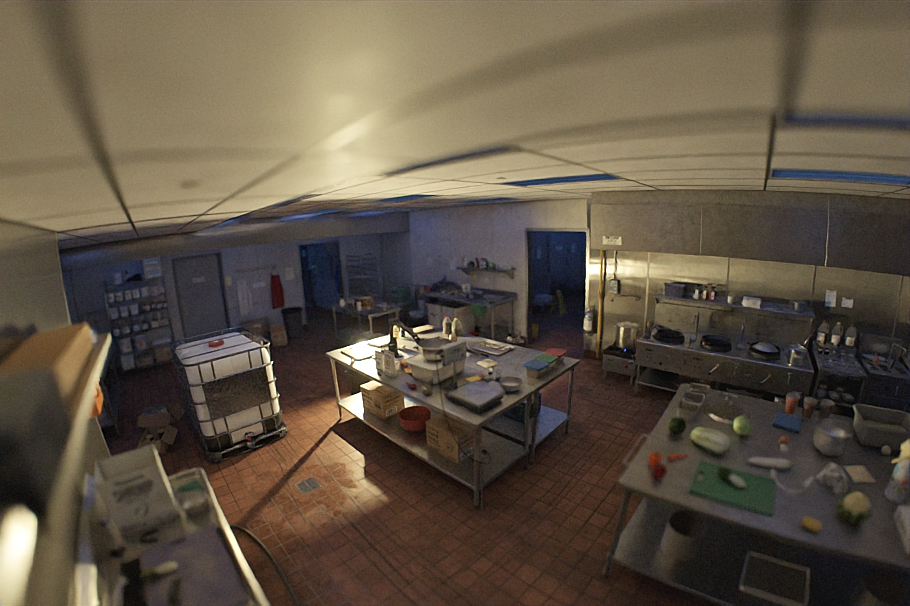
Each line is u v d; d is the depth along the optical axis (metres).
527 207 6.632
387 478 3.397
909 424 1.436
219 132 0.724
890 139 0.787
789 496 1.426
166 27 0.290
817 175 1.837
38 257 1.493
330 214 7.623
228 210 2.737
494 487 3.206
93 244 4.526
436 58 0.494
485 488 3.201
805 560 1.489
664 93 0.590
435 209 8.374
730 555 1.759
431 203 6.554
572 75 0.553
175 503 1.727
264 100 0.587
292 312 8.053
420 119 0.830
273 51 0.411
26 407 0.479
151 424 4.000
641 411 4.292
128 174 0.914
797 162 1.535
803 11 0.234
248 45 0.381
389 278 10.140
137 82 0.392
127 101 0.441
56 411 0.618
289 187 1.856
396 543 2.567
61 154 0.563
